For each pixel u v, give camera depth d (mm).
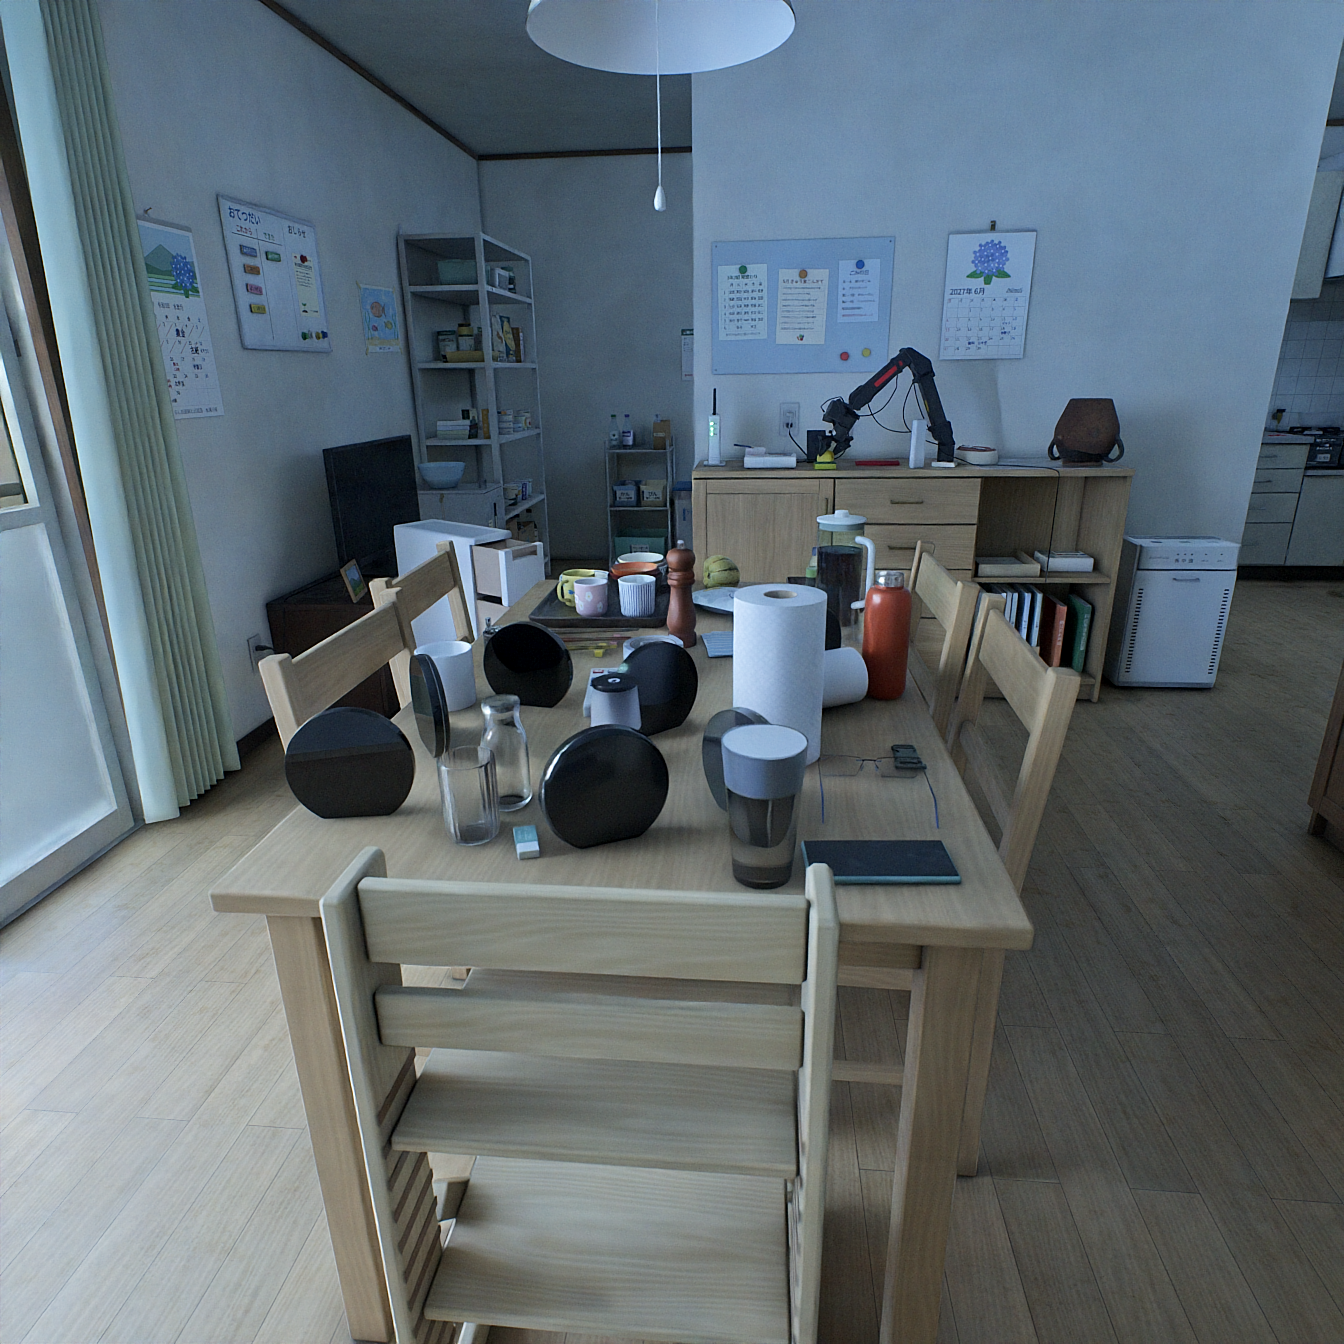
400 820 1051
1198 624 3415
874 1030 1732
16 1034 1759
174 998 1854
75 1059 1691
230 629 2957
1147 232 3223
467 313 5201
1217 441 3437
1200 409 3405
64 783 2316
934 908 863
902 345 3432
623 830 990
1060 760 2905
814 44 3130
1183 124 3102
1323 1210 1350
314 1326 1208
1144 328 3330
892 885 903
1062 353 3386
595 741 942
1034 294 3328
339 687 1398
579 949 764
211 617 2668
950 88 3134
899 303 3384
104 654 2442
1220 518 3531
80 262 2097
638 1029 787
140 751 2450
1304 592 4971
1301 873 2241
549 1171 1099
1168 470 3490
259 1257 1304
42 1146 1500
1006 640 1385
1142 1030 1721
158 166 2569
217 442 2869
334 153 3614
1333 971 1879
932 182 3237
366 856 811
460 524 3121
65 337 2128
